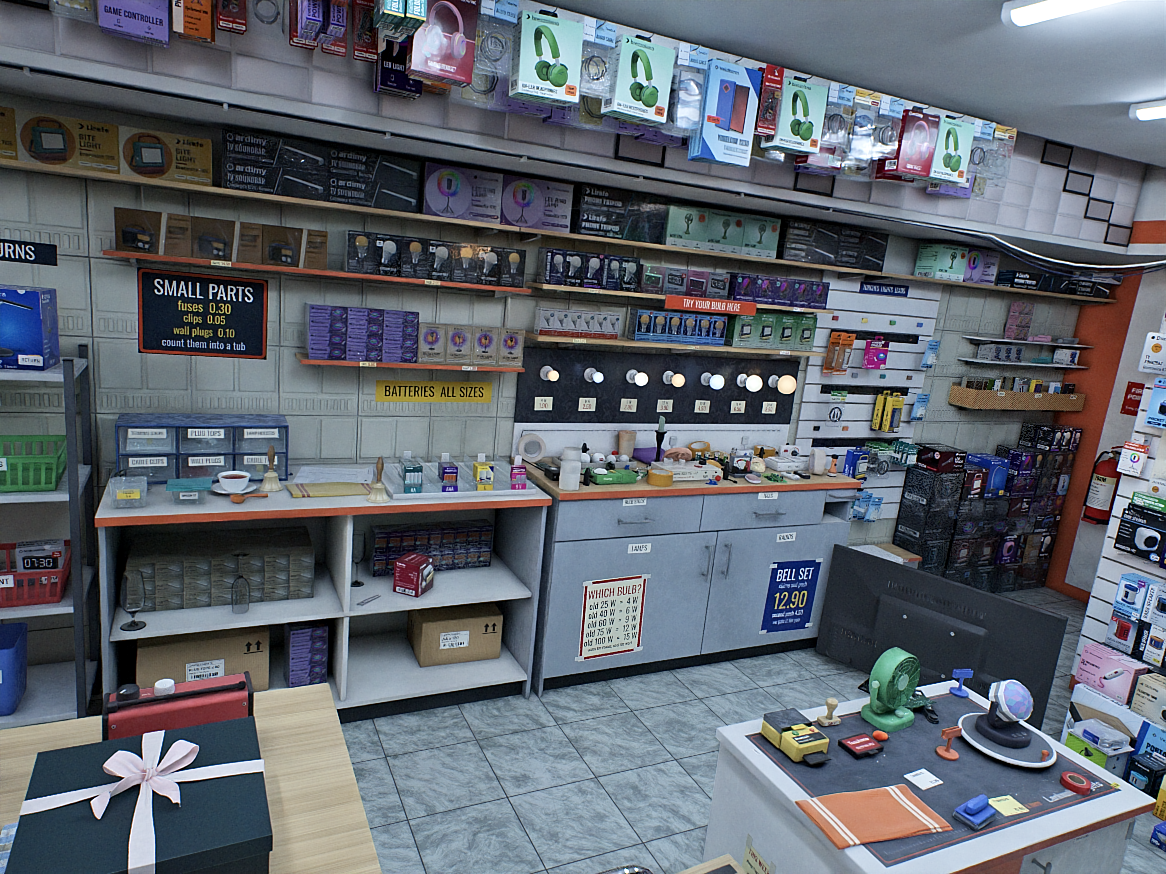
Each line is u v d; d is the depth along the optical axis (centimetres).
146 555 267.9
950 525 461.6
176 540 283.5
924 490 451.1
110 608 251.2
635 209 327.5
